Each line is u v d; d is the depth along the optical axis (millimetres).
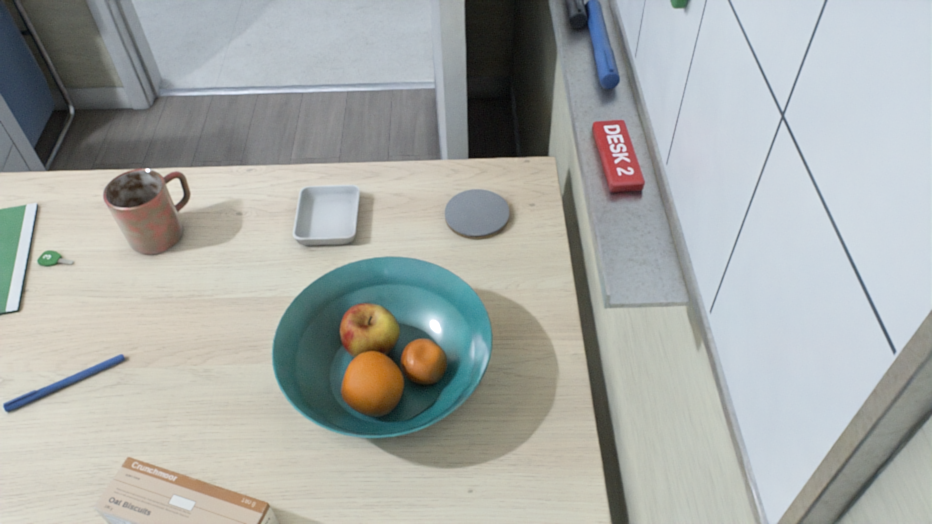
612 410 930
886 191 293
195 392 948
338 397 931
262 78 2624
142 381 960
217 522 777
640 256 563
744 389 448
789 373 385
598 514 835
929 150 266
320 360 953
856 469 328
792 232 376
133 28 2386
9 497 864
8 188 1197
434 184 1184
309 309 958
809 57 353
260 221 1139
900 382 281
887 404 291
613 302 536
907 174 279
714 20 481
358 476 870
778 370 398
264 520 790
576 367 959
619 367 878
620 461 891
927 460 295
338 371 956
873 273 304
